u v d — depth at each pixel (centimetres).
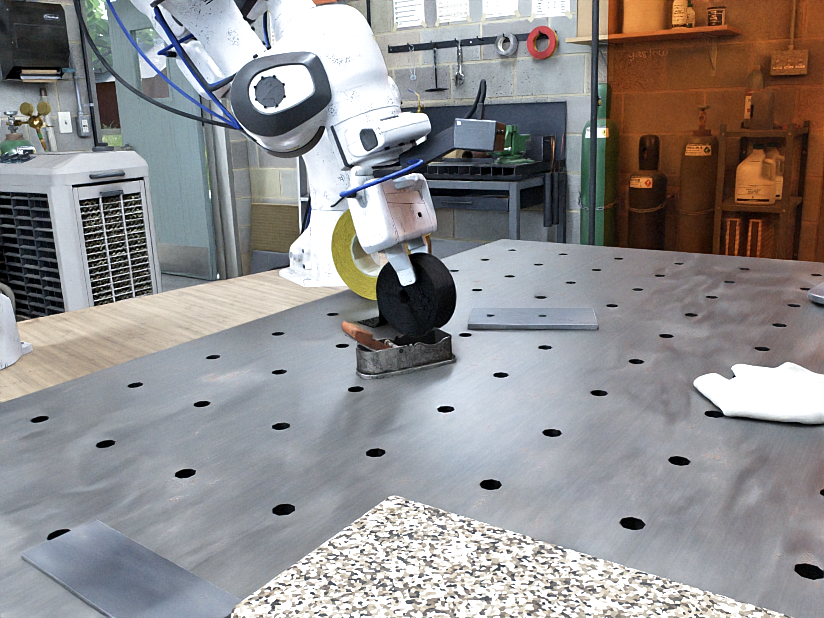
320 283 141.6
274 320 97.9
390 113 83.7
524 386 71.4
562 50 392.2
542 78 401.9
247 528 48.5
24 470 57.7
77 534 47.8
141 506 51.7
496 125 79.7
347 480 54.4
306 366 79.5
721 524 46.8
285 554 45.4
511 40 399.4
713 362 75.9
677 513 48.3
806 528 45.9
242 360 82.3
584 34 356.9
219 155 528.6
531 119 409.0
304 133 86.7
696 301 99.3
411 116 80.2
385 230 78.0
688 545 44.7
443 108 438.6
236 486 54.1
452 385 72.4
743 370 71.4
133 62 554.0
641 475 53.4
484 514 49.1
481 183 369.3
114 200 315.1
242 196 541.3
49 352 107.1
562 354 80.2
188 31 101.1
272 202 537.3
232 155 529.3
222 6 90.4
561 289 108.6
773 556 43.2
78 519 50.2
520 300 103.3
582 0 354.4
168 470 57.0
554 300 102.6
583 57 386.6
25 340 113.6
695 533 45.9
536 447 58.5
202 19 90.3
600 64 382.5
